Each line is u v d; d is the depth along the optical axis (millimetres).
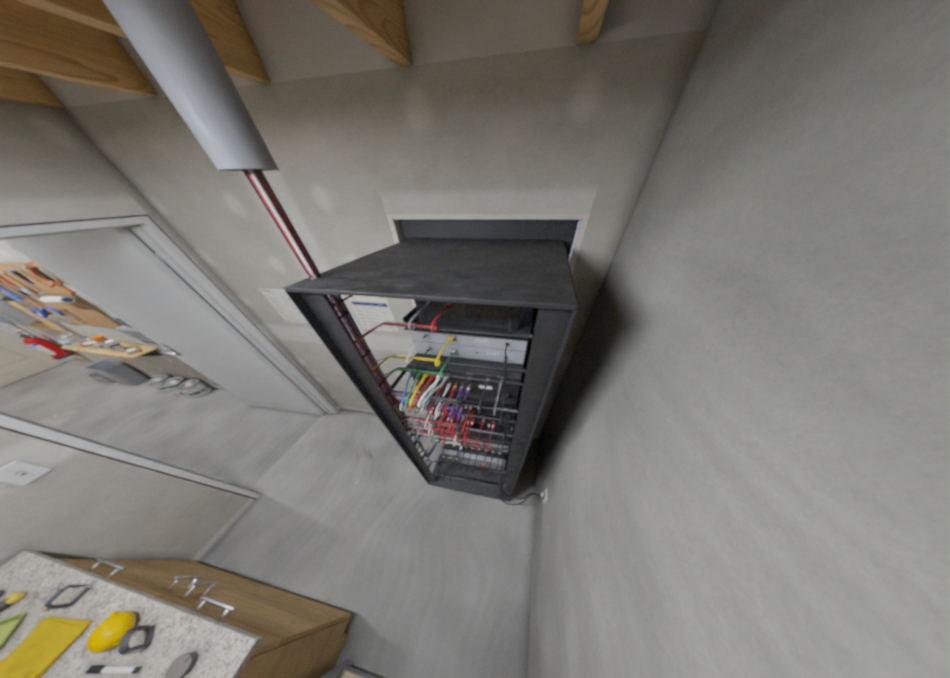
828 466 191
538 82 569
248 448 2040
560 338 481
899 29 192
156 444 2091
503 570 1361
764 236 279
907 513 151
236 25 576
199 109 315
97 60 632
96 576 813
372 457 1948
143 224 1032
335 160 773
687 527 320
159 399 2546
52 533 930
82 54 612
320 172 809
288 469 1879
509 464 1119
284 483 1790
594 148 635
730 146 357
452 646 1141
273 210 426
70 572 814
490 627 1187
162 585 943
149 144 849
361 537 1504
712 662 258
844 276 201
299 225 972
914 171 172
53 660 654
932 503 143
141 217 1015
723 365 306
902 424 159
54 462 910
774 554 218
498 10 506
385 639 1162
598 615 519
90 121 830
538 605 1069
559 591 809
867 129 202
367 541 1486
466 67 573
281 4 557
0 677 628
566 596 735
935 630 136
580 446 842
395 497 1693
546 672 805
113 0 254
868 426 174
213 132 332
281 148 778
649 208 601
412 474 1826
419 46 563
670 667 311
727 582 256
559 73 552
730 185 344
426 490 1728
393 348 1473
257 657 697
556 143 642
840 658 169
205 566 1318
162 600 768
